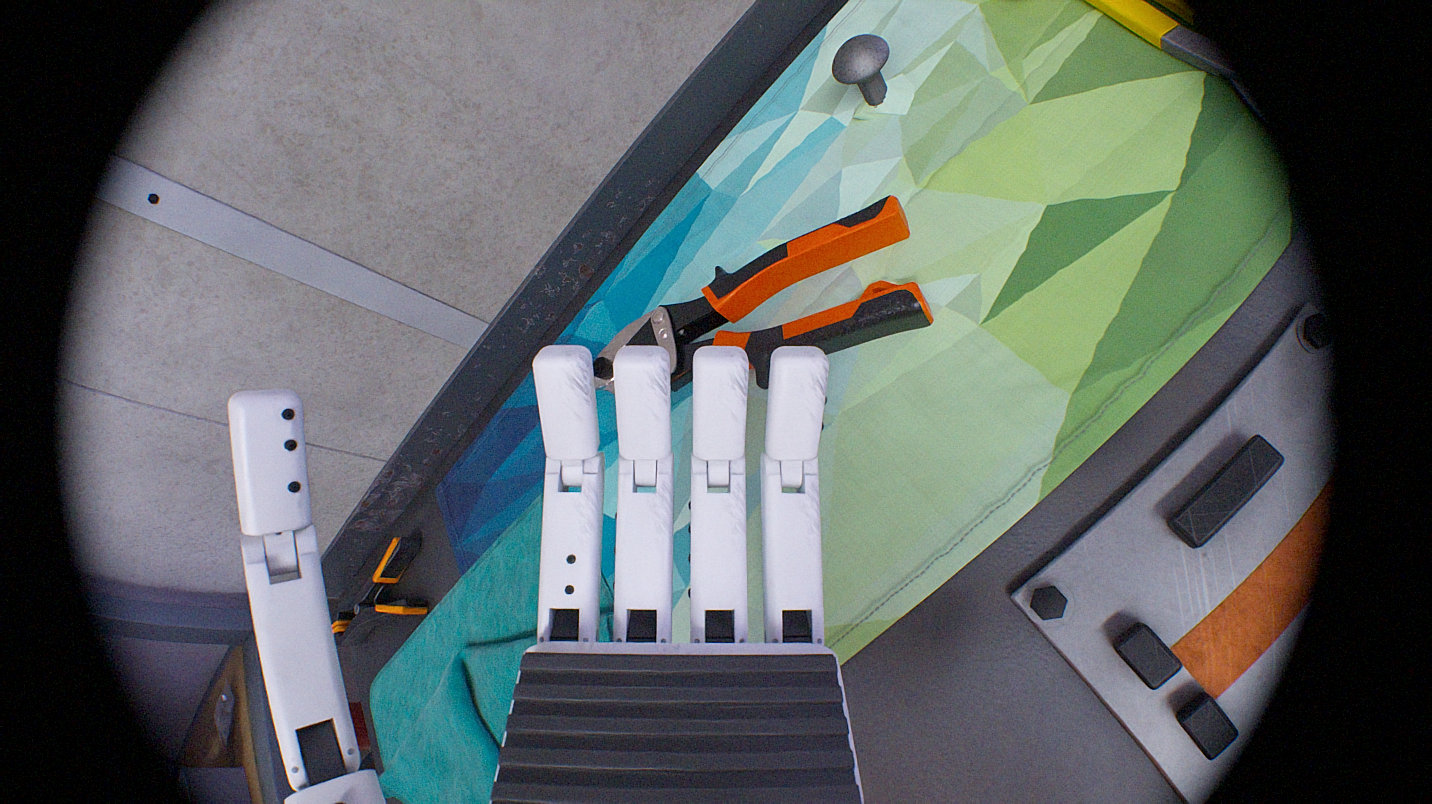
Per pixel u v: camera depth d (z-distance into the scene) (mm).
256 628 103
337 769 102
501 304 549
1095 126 235
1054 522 211
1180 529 171
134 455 441
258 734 524
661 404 140
